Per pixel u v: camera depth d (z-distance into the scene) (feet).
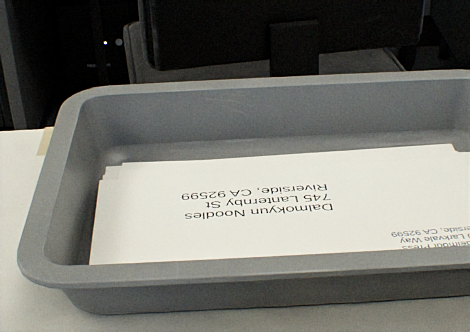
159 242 1.650
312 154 1.963
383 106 1.994
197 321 1.527
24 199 1.883
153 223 1.704
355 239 1.633
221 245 1.634
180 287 1.478
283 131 2.008
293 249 1.615
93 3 4.672
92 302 1.501
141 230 1.685
